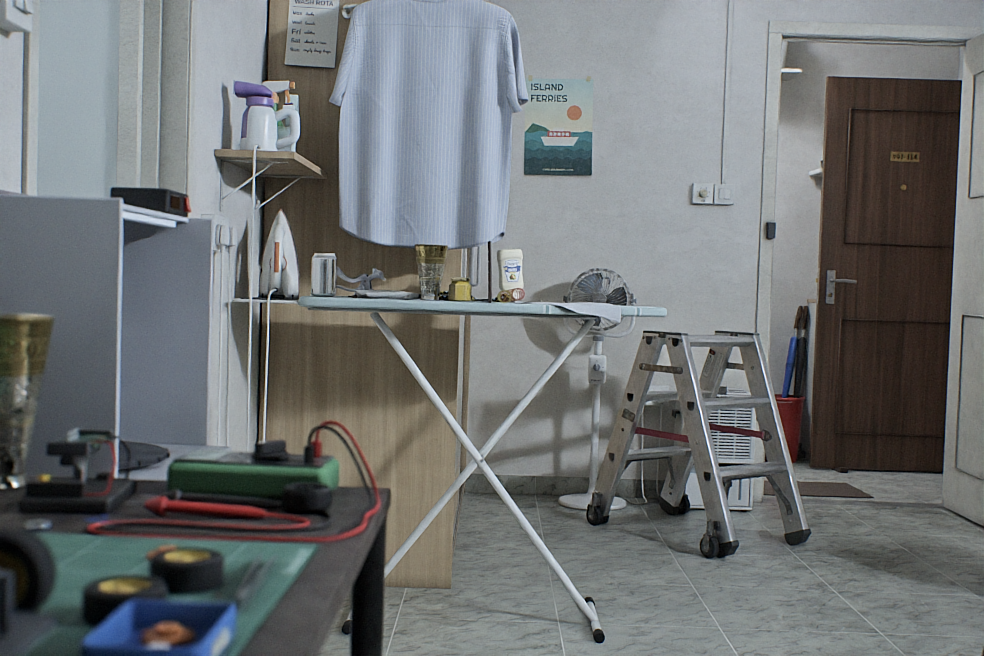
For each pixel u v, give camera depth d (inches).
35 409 39.32
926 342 238.43
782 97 253.24
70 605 25.30
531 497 197.87
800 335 255.23
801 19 197.29
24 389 38.51
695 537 170.22
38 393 39.32
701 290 199.22
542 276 199.35
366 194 126.93
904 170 237.10
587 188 198.70
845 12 197.19
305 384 136.37
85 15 96.95
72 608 25.09
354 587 40.80
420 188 127.02
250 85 113.86
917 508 199.36
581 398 200.12
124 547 30.77
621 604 132.99
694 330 199.50
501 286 127.07
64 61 97.29
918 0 197.01
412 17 126.49
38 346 38.69
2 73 64.29
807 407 252.22
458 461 163.50
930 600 139.16
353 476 136.75
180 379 57.52
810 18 197.28
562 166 198.18
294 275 124.23
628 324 199.55
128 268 57.32
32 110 67.50
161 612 23.35
